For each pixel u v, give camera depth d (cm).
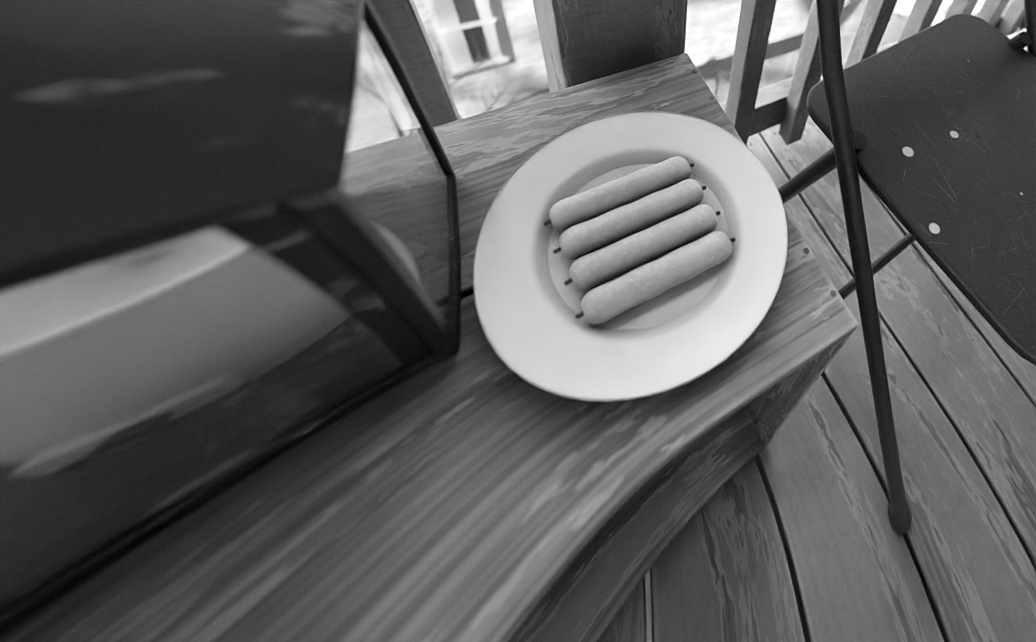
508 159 45.4
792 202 103.5
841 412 79.4
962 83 70.1
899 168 58.3
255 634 30.4
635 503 67.8
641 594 65.9
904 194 56.0
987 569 72.9
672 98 53.6
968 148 62.2
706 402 35.6
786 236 43.0
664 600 65.9
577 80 57.9
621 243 39.5
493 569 30.6
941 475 76.7
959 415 82.1
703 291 40.3
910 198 55.8
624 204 42.8
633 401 34.8
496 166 44.7
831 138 60.2
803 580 68.3
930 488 75.5
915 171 58.4
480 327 36.3
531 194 41.8
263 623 30.5
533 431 33.2
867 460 75.9
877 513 72.7
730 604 66.5
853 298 92.4
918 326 90.9
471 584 30.4
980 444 80.2
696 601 66.2
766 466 73.2
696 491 69.1
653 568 66.8
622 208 41.5
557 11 50.6
